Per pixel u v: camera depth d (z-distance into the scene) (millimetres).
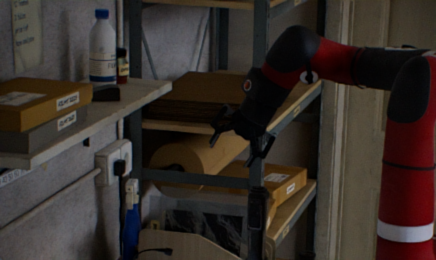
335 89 3908
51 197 2697
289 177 3777
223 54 3950
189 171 3239
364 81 2436
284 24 3902
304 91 3637
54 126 2216
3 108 2103
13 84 2325
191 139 3290
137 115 3119
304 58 2413
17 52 2461
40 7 2555
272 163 4051
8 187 2489
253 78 2438
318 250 4086
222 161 3412
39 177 2644
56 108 2221
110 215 3134
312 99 3733
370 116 4083
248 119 2520
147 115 3214
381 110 4079
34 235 2649
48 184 2698
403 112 2104
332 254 4162
